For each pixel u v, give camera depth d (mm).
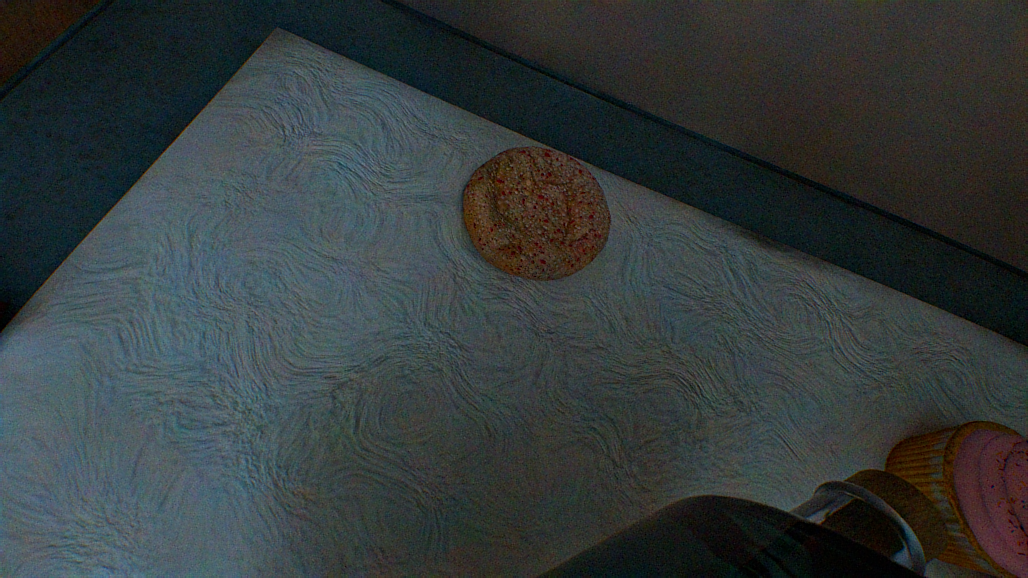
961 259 280
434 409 188
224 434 171
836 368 233
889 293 258
